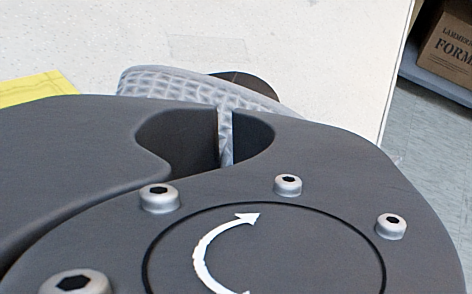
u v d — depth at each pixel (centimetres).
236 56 23.3
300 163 5.8
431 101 162.3
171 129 7.4
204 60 22.4
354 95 25.6
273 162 5.6
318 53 25.8
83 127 5.2
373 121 25.4
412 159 147.2
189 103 9.5
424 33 151.6
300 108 23.7
